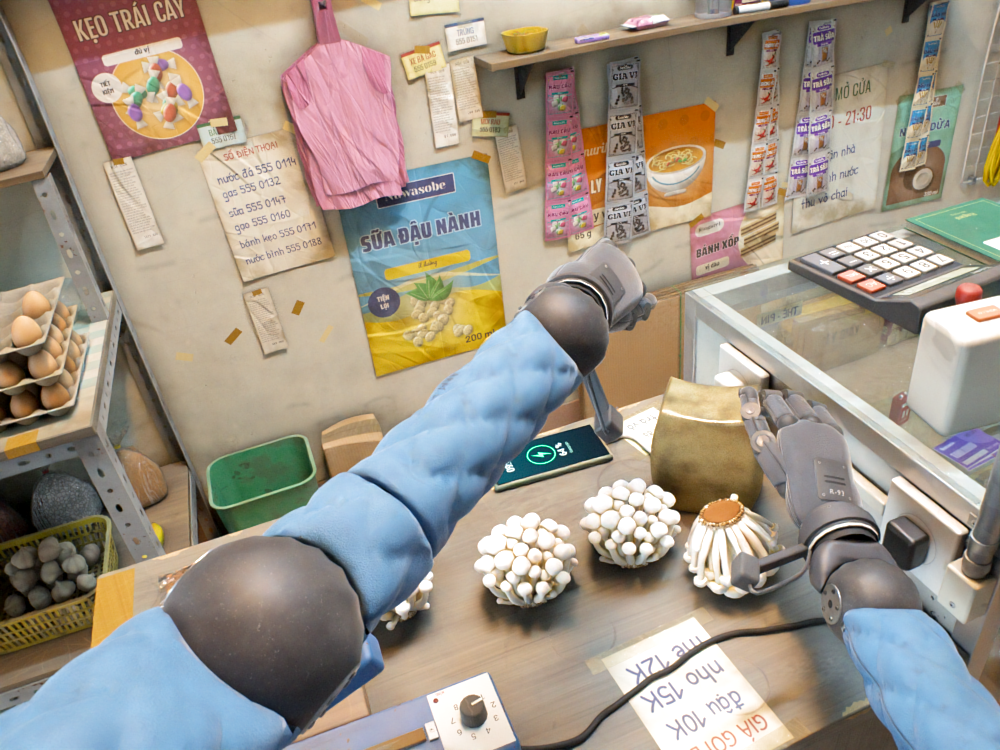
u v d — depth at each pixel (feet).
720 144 6.449
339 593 1.141
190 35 4.744
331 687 1.094
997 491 1.897
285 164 5.328
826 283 3.083
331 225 5.654
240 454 6.255
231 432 6.201
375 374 6.393
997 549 2.036
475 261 6.192
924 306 2.693
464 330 6.472
